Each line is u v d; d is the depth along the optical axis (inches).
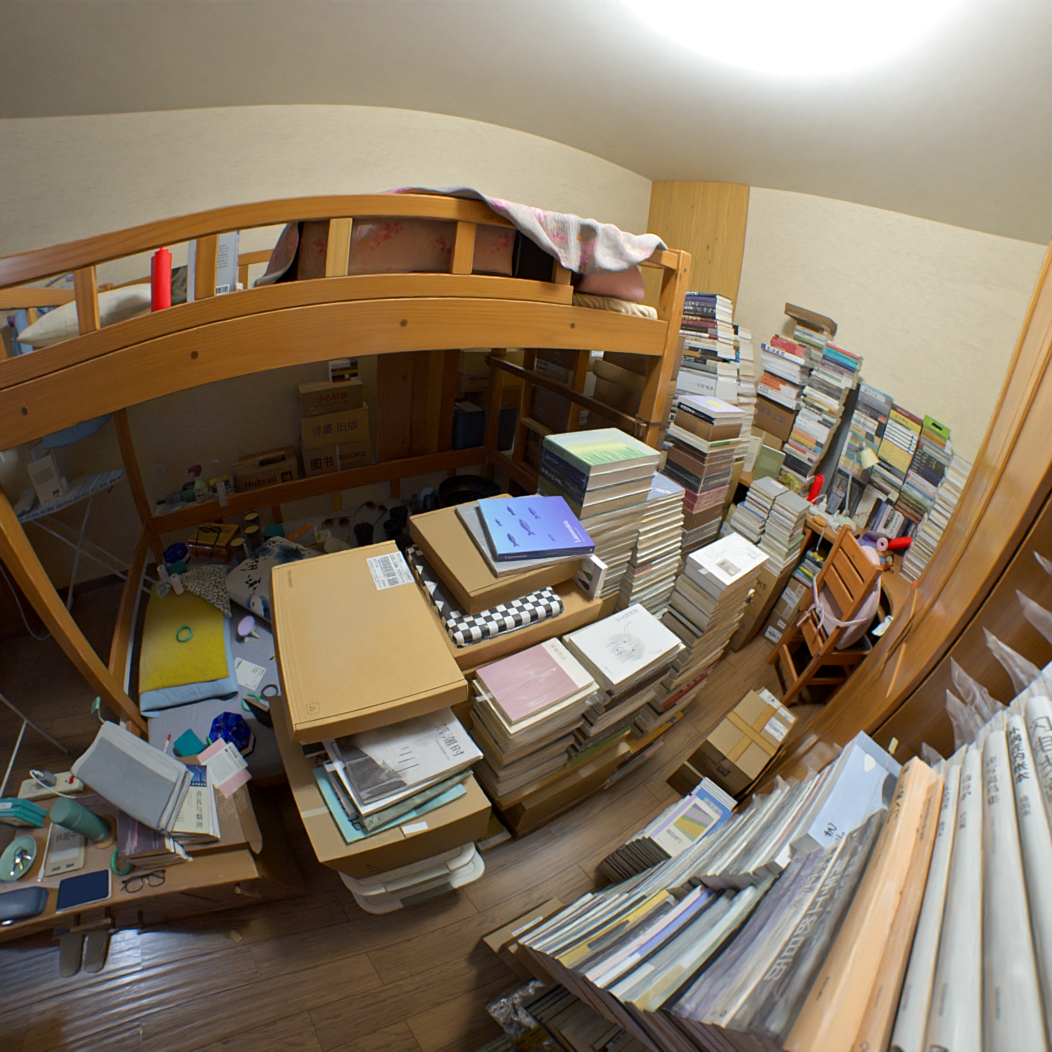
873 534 62.61
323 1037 14.41
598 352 76.21
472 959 27.03
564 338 41.38
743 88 28.10
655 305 109.00
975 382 39.42
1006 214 19.92
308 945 23.78
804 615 64.99
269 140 41.89
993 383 35.75
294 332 26.96
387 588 30.06
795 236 65.39
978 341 36.13
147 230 14.45
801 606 66.12
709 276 90.17
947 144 17.14
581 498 39.81
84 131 19.54
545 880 38.55
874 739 17.33
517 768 31.59
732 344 61.44
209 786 23.24
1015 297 26.46
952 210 27.75
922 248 39.21
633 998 7.20
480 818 23.89
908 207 35.80
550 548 32.32
